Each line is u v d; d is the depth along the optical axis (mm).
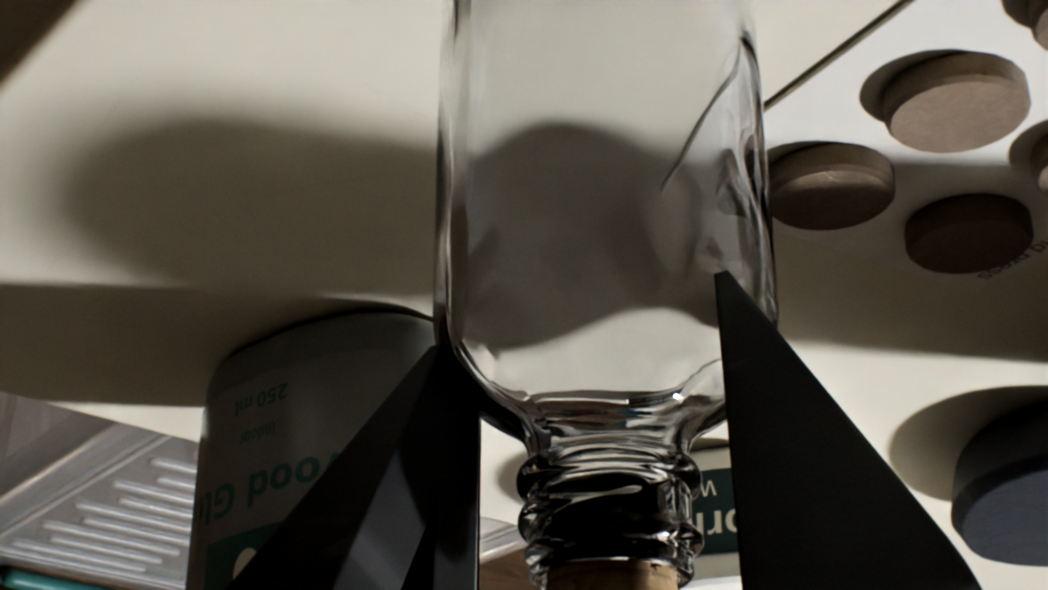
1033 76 250
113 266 311
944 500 428
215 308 328
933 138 257
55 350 346
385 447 173
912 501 134
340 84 256
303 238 301
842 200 275
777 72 252
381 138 270
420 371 182
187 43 246
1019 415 367
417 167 278
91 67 252
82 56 249
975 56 244
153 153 274
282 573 162
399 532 170
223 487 327
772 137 267
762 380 155
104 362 352
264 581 162
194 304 326
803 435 146
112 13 239
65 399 370
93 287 320
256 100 260
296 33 243
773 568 134
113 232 299
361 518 164
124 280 317
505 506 435
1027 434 362
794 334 337
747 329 163
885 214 289
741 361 159
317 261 309
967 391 363
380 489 168
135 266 311
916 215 288
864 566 130
